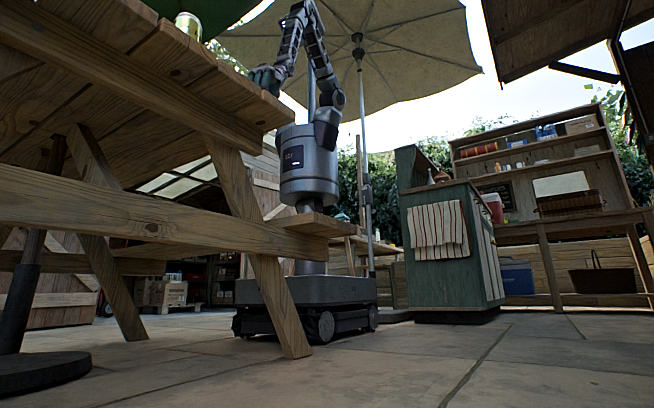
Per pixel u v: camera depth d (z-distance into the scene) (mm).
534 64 2970
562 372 794
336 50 3285
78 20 605
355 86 3706
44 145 1084
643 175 5865
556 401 593
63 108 882
